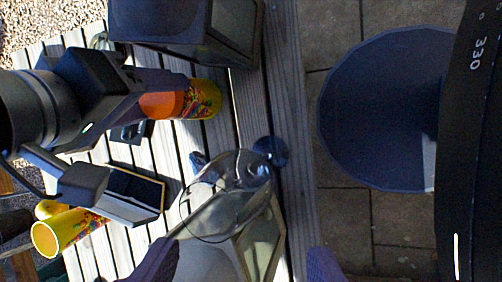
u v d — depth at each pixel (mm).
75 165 153
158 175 483
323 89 804
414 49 701
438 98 702
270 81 376
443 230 167
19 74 152
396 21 913
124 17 208
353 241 1108
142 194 496
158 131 465
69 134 176
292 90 367
